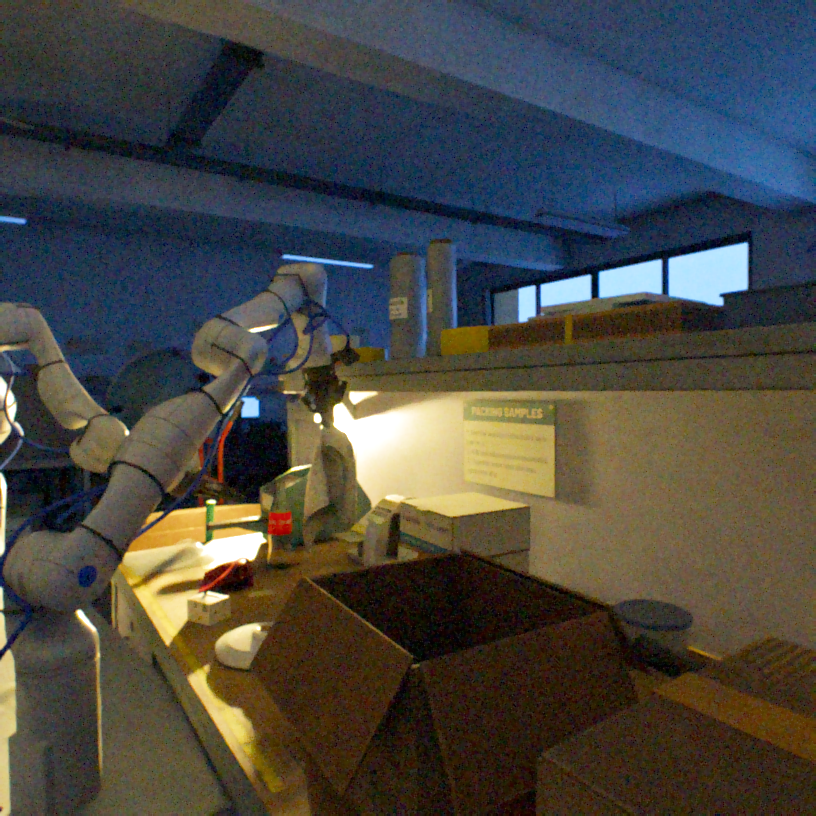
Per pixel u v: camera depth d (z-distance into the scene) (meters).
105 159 4.809
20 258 6.603
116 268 7.131
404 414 1.715
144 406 4.820
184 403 0.875
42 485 6.747
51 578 0.686
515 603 0.749
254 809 0.652
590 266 7.493
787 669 0.445
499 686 0.529
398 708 0.529
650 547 1.059
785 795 0.308
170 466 0.832
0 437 1.250
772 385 0.650
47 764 0.698
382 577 0.793
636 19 3.196
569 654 0.577
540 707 0.538
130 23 3.181
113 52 3.451
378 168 5.308
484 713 0.512
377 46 2.743
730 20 3.214
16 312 1.153
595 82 3.567
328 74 3.718
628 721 0.378
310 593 0.694
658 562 1.047
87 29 3.230
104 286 7.063
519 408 1.322
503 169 5.366
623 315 0.824
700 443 0.978
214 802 0.733
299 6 2.532
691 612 0.998
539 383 0.937
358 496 1.768
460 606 0.854
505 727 0.514
